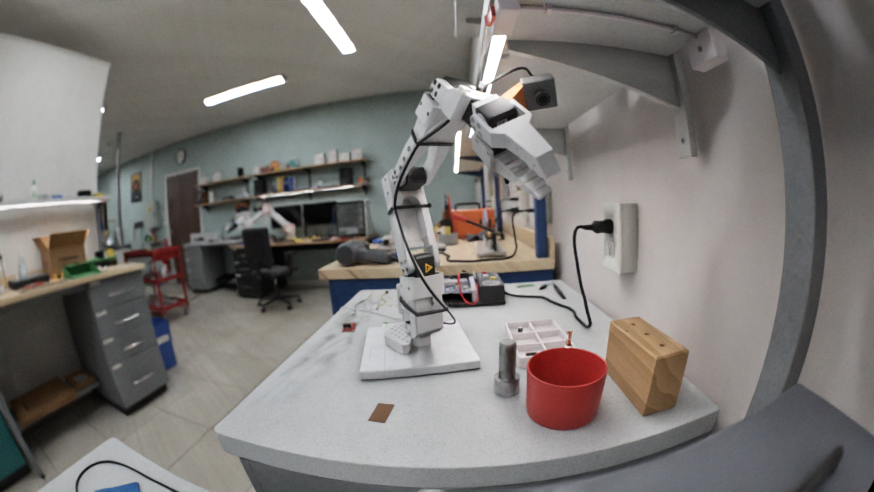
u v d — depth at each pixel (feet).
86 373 3.475
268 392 1.123
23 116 2.148
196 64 7.514
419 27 8.050
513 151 0.807
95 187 4.724
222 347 7.551
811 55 0.232
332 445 0.831
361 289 3.031
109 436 2.844
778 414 0.206
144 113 9.611
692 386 0.816
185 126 12.873
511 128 0.794
